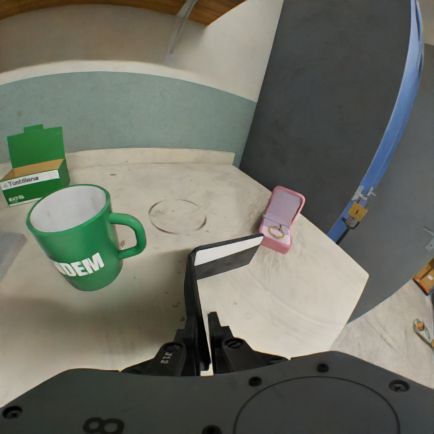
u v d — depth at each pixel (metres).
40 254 0.140
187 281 0.133
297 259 0.244
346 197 0.313
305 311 0.164
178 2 0.166
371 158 0.242
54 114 0.248
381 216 0.652
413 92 0.212
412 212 0.479
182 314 0.143
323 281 0.210
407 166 0.473
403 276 0.513
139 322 0.125
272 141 0.487
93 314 0.116
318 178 0.373
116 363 0.088
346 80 0.231
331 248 0.289
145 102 0.357
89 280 0.120
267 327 0.144
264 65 0.413
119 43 0.222
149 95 0.350
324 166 0.351
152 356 0.103
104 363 0.084
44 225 0.105
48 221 0.112
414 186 0.454
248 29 0.305
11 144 0.163
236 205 0.350
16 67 0.111
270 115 0.467
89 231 0.100
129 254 0.154
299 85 0.345
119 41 0.218
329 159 0.335
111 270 0.141
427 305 0.994
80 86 0.245
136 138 0.410
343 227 0.532
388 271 0.604
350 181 0.298
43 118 0.235
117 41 0.216
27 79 0.150
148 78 0.318
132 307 0.135
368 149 0.243
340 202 0.329
